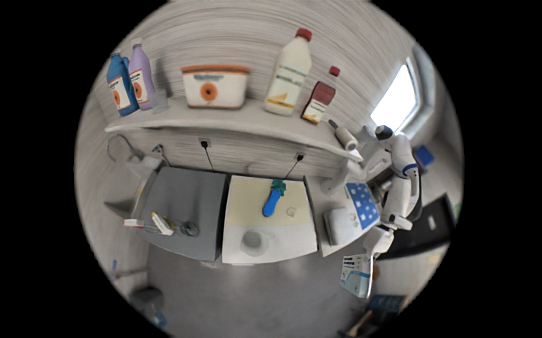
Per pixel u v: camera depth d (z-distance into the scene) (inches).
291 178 35.02
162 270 14.21
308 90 11.94
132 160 14.60
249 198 22.85
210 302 13.80
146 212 11.06
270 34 5.19
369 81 7.90
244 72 5.84
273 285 27.39
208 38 4.25
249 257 14.55
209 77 5.29
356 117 14.77
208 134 17.72
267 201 23.60
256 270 31.60
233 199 21.55
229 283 23.99
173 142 17.46
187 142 18.40
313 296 22.97
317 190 30.16
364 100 11.25
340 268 35.01
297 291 25.65
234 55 7.26
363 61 5.52
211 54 6.36
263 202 23.17
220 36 4.50
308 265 36.64
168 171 19.54
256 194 24.01
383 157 26.54
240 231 17.58
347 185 36.51
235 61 8.01
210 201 19.54
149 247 17.47
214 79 5.56
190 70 4.21
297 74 6.72
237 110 8.80
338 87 10.66
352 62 6.45
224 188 24.04
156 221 6.18
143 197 13.00
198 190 20.03
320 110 10.17
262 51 7.23
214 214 18.10
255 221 19.77
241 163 26.50
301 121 11.49
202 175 22.73
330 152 24.23
